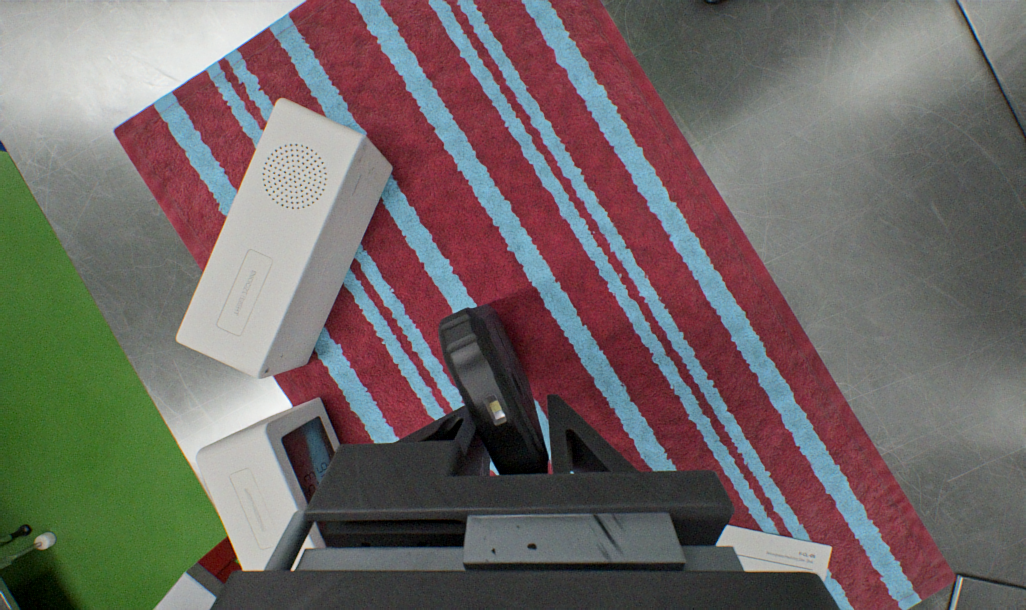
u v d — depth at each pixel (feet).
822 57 0.736
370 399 0.749
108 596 3.753
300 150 0.582
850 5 0.733
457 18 0.725
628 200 0.734
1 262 3.652
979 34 0.723
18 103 0.746
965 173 0.742
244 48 0.728
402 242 0.739
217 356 0.594
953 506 0.763
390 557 0.220
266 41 0.728
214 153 0.735
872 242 0.747
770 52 0.736
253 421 0.764
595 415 0.748
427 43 0.726
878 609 0.757
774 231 0.747
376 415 0.750
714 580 0.172
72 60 0.743
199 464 0.614
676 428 0.748
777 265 0.749
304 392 0.749
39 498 3.724
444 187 0.735
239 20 0.739
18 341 3.675
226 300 0.591
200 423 0.765
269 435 0.594
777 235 0.747
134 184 0.750
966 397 0.756
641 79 0.727
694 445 0.749
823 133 0.741
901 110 0.739
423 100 0.730
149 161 0.736
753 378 0.744
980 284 0.749
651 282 0.739
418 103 0.730
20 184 3.627
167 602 1.141
